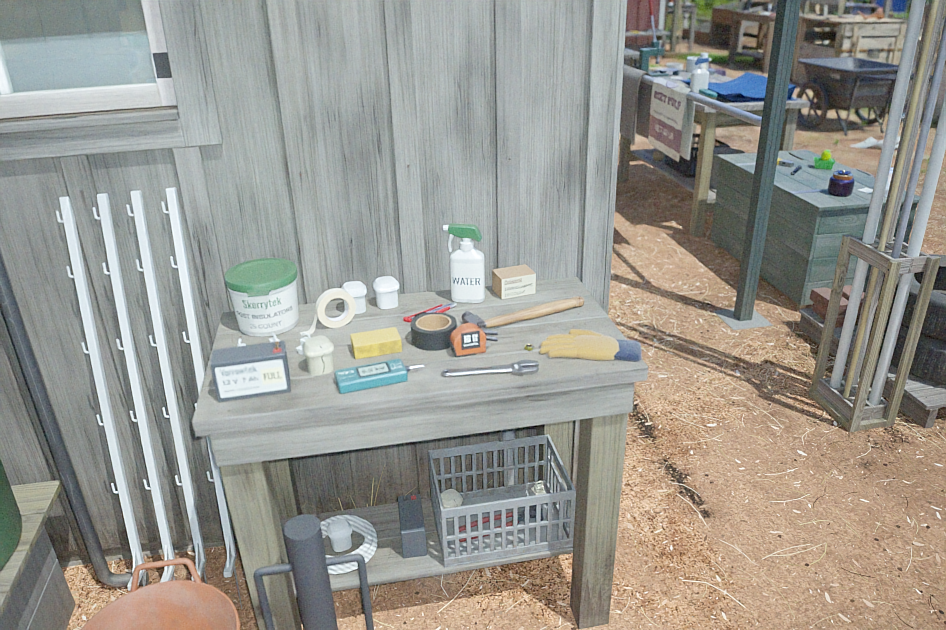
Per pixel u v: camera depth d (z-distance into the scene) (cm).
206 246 186.1
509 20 176.2
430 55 178.0
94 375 184.2
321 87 176.2
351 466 227.4
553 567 220.7
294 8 165.8
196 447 213.6
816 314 346.4
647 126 469.2
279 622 177.1
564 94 188.7
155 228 183.2
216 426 146.2
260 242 190.3
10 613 171.6
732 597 208.3
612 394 163.5
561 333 175.6
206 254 187.1
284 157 181.9
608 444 172.3
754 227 341.8
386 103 181.0
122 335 183.1
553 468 208.7
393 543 201.5
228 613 176.5
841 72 705.7
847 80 705.3
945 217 501.8
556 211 202.9
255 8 165.6
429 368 162.0
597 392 162.4
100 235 179.5
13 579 167.0
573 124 192.8
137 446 209.6
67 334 190.7
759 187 333.5
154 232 183.6
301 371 161.9
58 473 206.5
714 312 374.3
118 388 200.4
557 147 194.7
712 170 482.0
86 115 168.7
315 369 159.5
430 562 194.9
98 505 215.8
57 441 189.1
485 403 157.8
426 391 153.5
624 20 181.4
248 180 182.6
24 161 169.9
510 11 175.3
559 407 162.1
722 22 1408.2
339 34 171.7
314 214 188.1
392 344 167.3
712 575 216.1
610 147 195.6
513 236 201.8
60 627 197.6
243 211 185.8
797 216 364.8
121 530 221.3
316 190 186.0
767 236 393.8
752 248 346.7
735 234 427.1
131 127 169.8
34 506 190.1
